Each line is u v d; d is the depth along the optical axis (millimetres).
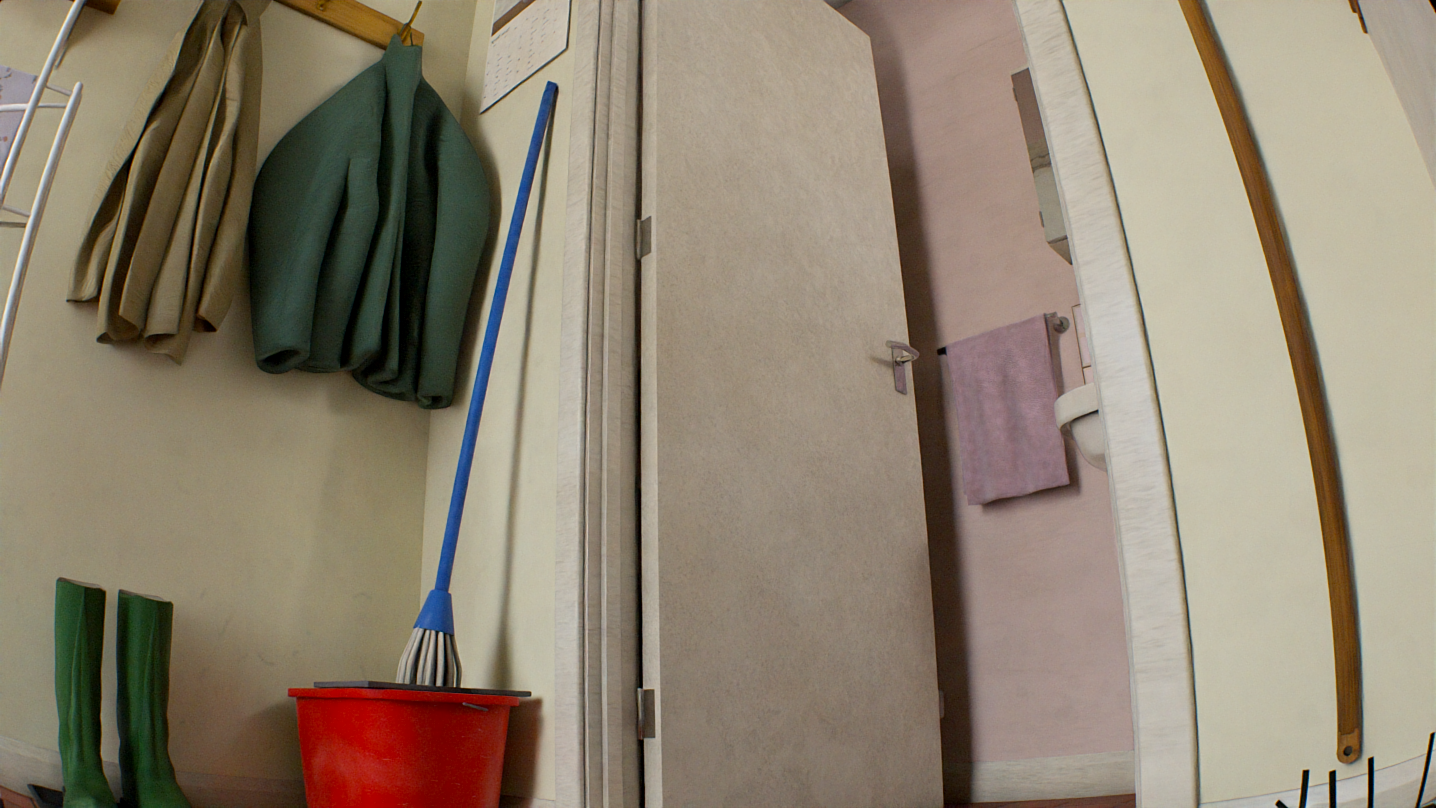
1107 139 977
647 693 1424
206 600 1425
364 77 1810
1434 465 665
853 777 1676
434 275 1740
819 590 1737
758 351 1781
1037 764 1928
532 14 1959
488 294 1805
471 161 1824
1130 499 868
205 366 1521
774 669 1598
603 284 1596
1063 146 999
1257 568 775
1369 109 756
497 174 1897
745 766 1491
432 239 1795
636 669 1443
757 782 1501
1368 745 649
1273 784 708
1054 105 1017
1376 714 652
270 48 1740
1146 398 878
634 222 1692
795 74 2147
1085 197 969
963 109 2474
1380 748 638
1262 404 805
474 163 1825
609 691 1378
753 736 1522
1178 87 923
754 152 1940
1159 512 844
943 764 2090
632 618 1464
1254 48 861
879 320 2125
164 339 1402
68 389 1312
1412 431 688
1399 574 671
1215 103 889
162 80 1434
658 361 1582
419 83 1924
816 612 1715
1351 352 747
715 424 1645
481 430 1713
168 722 1313
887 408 2057
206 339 1532
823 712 1661
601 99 1706
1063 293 2159
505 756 1464
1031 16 1061
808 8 2288
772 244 1901
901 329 2187
